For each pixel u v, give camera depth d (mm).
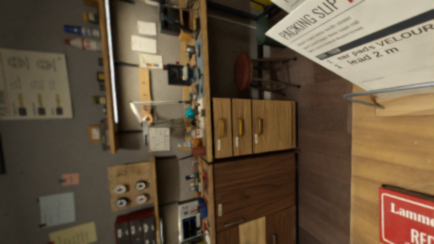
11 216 1241
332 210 1560
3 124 1203
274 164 1669
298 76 1824
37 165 1291
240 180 1499
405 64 147
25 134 1254
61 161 1352
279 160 1696
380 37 121
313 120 1687
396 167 231
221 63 1932
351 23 114
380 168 247
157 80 1640
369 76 178
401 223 212
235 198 1485
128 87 1534
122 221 1373
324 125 1582
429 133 201
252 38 2103
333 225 1560
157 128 1658
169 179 1733
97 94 1435
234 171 1467
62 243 1377
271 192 1668
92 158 1440
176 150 1751
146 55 1586
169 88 1692
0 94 1189
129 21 1514
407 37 117
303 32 131
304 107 1777
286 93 2000
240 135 1441
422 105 194
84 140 1411
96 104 1436
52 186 1335
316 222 1726
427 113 191
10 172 1229
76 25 1354
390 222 222
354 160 279
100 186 1475
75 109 1376
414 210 201
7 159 1219
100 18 1251
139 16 1547
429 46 121
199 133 1344
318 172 1670
